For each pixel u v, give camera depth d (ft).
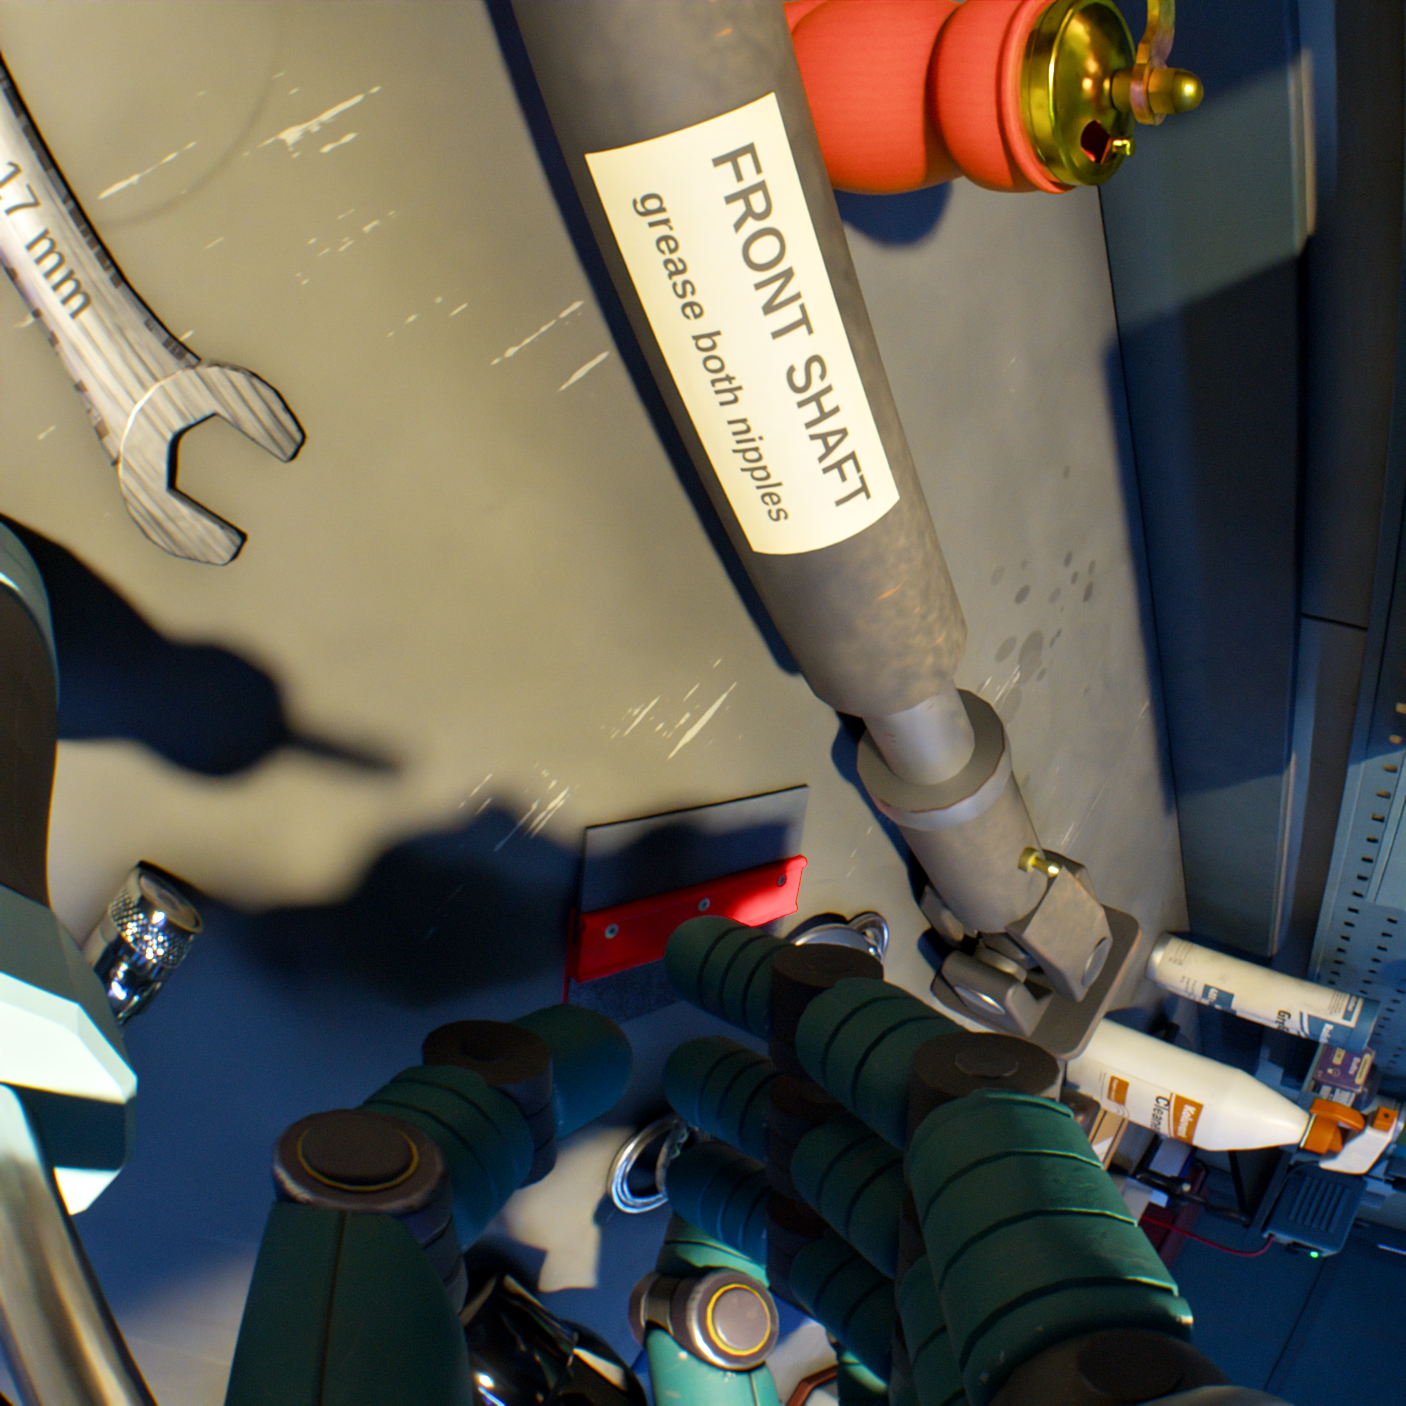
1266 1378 6.066
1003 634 1.381
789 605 0.709
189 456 0.396
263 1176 0.367
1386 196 1.274
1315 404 1.550
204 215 0.387
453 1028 0.483
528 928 0.649
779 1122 0.514
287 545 0.462
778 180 0.536
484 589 0.609
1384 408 1.485
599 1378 0.508
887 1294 0.429
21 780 0.167
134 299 0.344
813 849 1.021
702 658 0.831
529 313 0.620
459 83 0.532
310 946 0.457
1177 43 1.217
